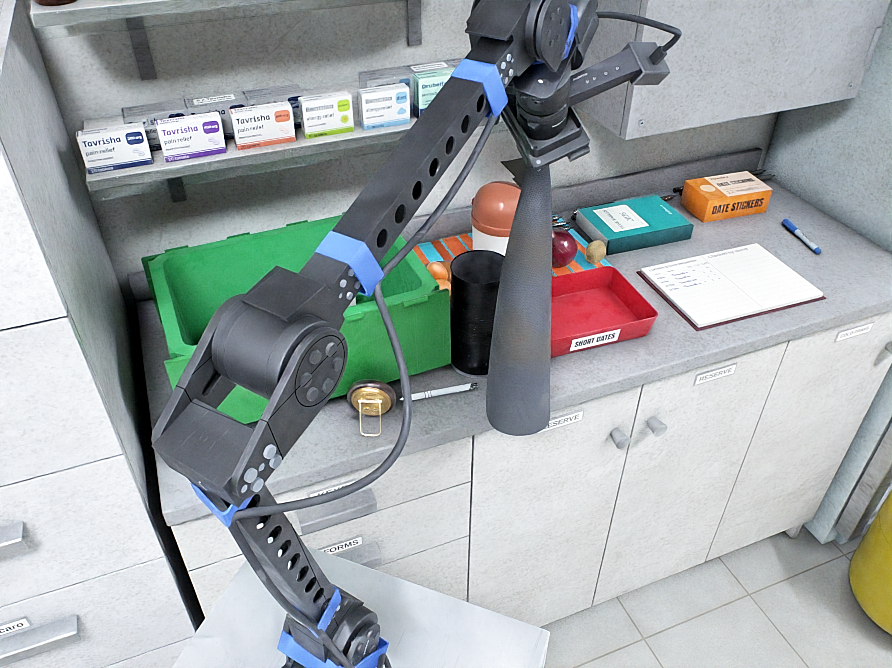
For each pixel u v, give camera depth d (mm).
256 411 1129
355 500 1200
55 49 1161
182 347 1049
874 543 1770
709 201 1653
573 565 1643
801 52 1385
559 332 1366
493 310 1185
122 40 1189
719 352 1335
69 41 1161
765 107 1432
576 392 1246
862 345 1554
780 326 1383
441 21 1368
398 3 1319
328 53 1325
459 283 1166
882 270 1530
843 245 1608
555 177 1683
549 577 1634
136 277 1420
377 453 1146
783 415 1603
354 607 766
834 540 2071
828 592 1944
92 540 1055
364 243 550
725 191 1680
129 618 1184
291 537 605
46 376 874
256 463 485
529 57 684
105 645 1201
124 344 1284
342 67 1349
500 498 1381
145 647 1243
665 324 1389
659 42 1253
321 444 1152
